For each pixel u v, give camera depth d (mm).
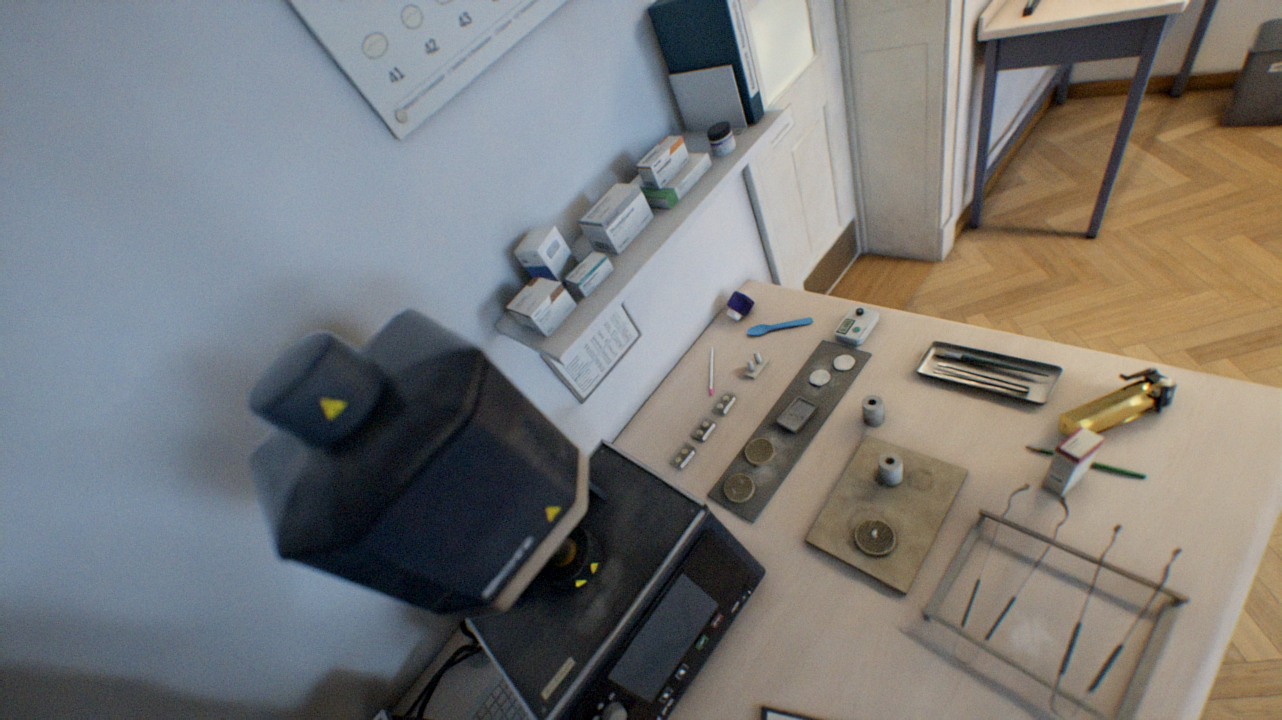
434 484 417
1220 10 2005
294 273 655
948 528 779
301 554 393
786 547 871
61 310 528
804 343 1121
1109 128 2293
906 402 932
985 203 2351
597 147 893
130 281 555
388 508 398
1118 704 592
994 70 1777
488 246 821
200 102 543
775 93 1700
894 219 2240
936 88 1724
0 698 606
